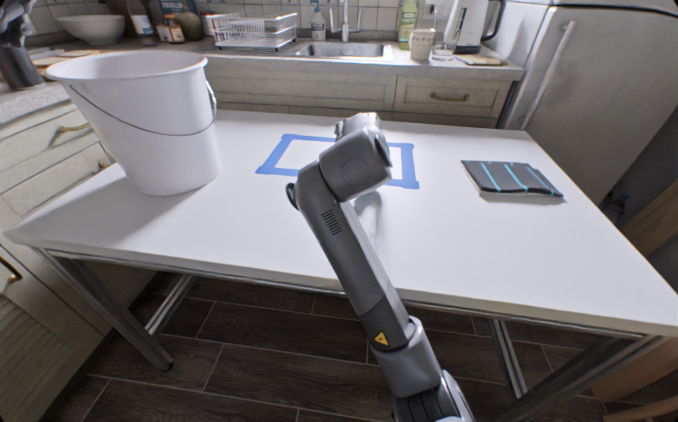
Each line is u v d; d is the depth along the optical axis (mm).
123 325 786
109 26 1174
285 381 989
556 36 893
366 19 1419
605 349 526
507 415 820
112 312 746
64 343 859
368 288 336
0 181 664
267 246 521
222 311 1199
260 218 583
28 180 720
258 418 904
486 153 829
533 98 1016
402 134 927
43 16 1173
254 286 1302
